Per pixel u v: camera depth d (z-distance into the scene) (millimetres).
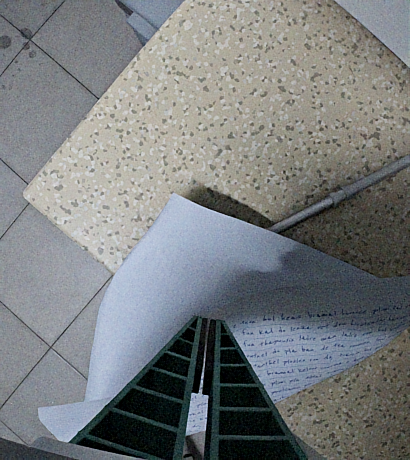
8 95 1134
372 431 224
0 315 1157
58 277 1148
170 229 194
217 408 81
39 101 1132
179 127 221
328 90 218
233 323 149
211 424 76
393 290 159
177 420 82
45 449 58
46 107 1132
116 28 1119
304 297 152
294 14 217
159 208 223
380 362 222
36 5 1122
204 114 220
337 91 218
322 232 221
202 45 219
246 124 220
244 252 207
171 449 73
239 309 144
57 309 1151
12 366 1161
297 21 217
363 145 218
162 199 222
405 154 218
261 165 220
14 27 1126
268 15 217
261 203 221
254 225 203
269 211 221
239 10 218
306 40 217
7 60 1130
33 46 1127
